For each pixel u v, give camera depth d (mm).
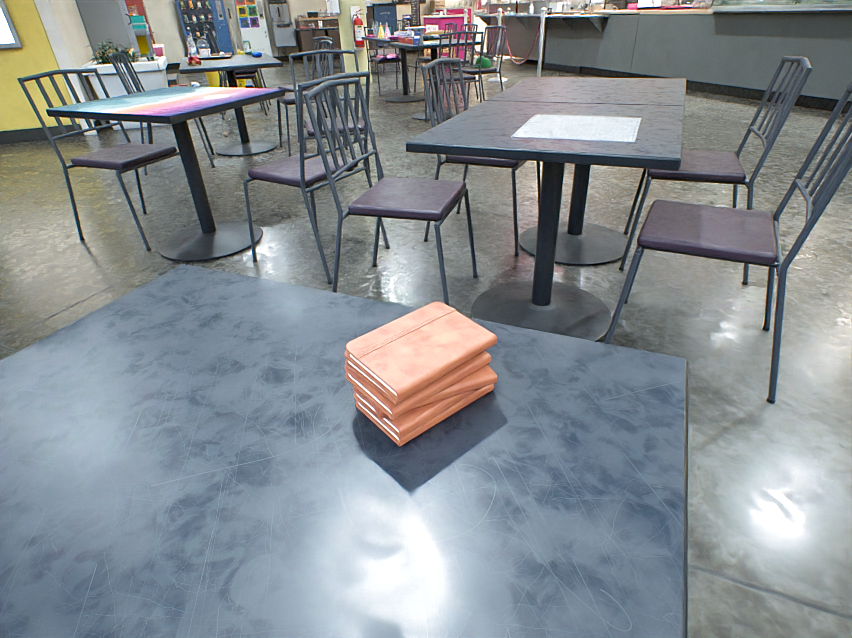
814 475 1346
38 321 2181
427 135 1597
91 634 341
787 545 1180
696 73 6536
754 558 1156
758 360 1772
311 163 2453
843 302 2076
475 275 2371
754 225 1608
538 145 1435
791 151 4021
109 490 443
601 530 392
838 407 1560
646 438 472
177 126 2524
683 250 1533
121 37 6486
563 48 8846
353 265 2542
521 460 455
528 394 530
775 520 1237
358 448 474
